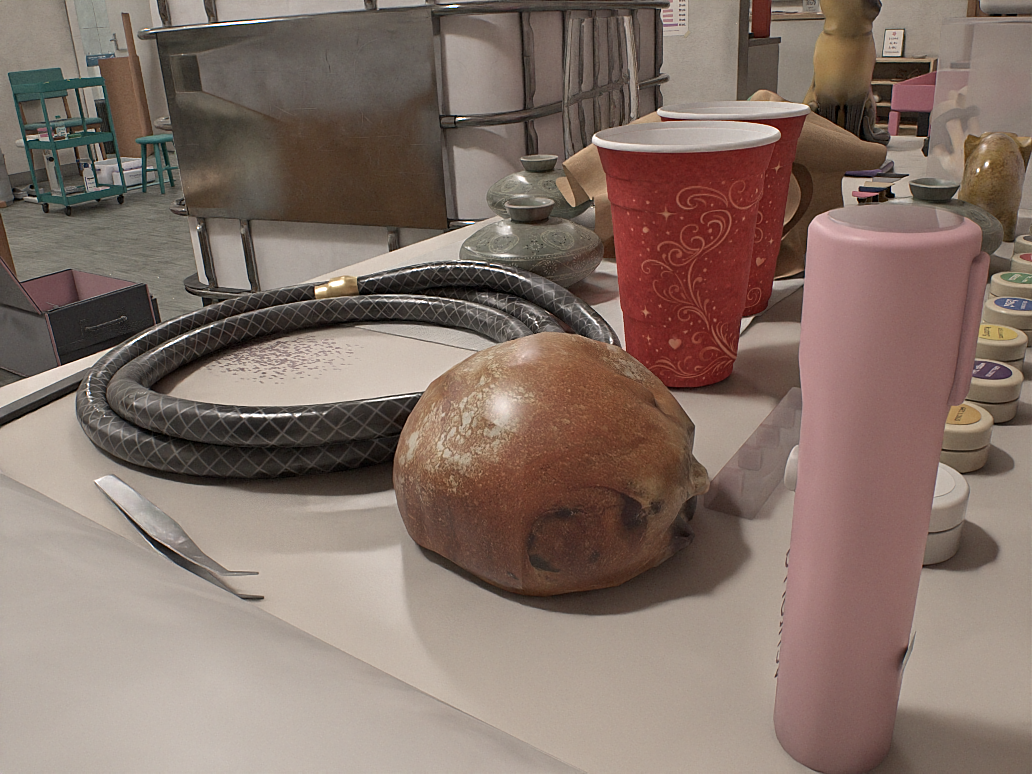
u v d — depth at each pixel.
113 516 0.315
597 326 0.430
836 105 0.985
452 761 0.090
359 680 0.109
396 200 1.841
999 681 0.214
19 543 0.129
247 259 2.108
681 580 0.262
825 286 0.154
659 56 2.532
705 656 0.230
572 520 0.244
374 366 0.442
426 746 0.093
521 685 0.224
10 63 6.324
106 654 0.099
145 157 5.744
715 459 0.332
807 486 0.173
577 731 0.208
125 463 0.355
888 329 0.148
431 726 0.099
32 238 4.633
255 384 0.428
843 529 0.168
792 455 0.181
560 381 0.259
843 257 0.149
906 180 0.832
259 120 1.920
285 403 0.404
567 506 0.243
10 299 2.443
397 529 0.298
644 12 2.416
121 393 0.355
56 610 0.108
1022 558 0.261
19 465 0.358
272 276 2.122
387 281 0.511
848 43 0.932
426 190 1.799
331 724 0.093
